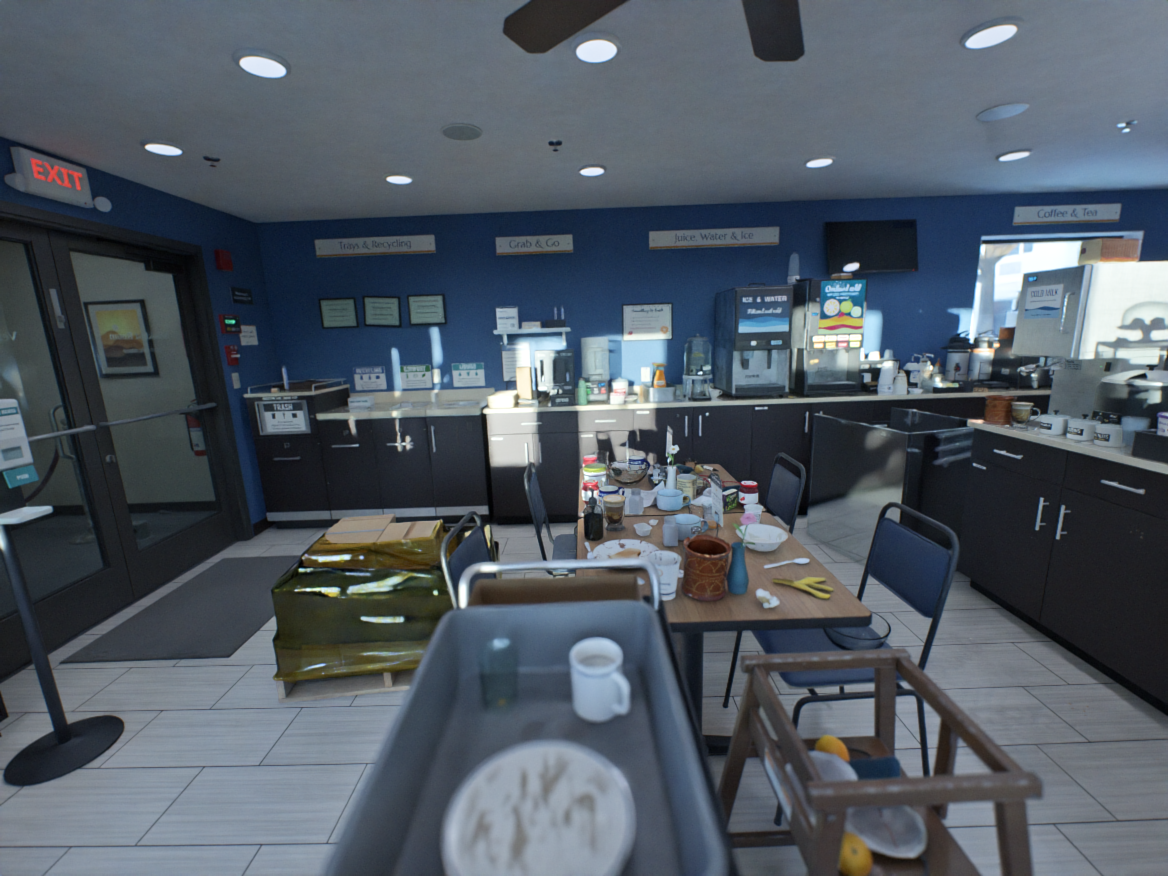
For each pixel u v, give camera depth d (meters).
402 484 3.942
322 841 1.503
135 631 2.659
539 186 3.424
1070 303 2.244
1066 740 1.761
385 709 2.042
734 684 2.115
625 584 1.069
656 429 3.765
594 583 1.069
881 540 1.744
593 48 1.757
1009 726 1.834
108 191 2.823
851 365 3.807
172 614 2.819
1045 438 2.193
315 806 1.619
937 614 1.469
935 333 4.267
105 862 1.456
